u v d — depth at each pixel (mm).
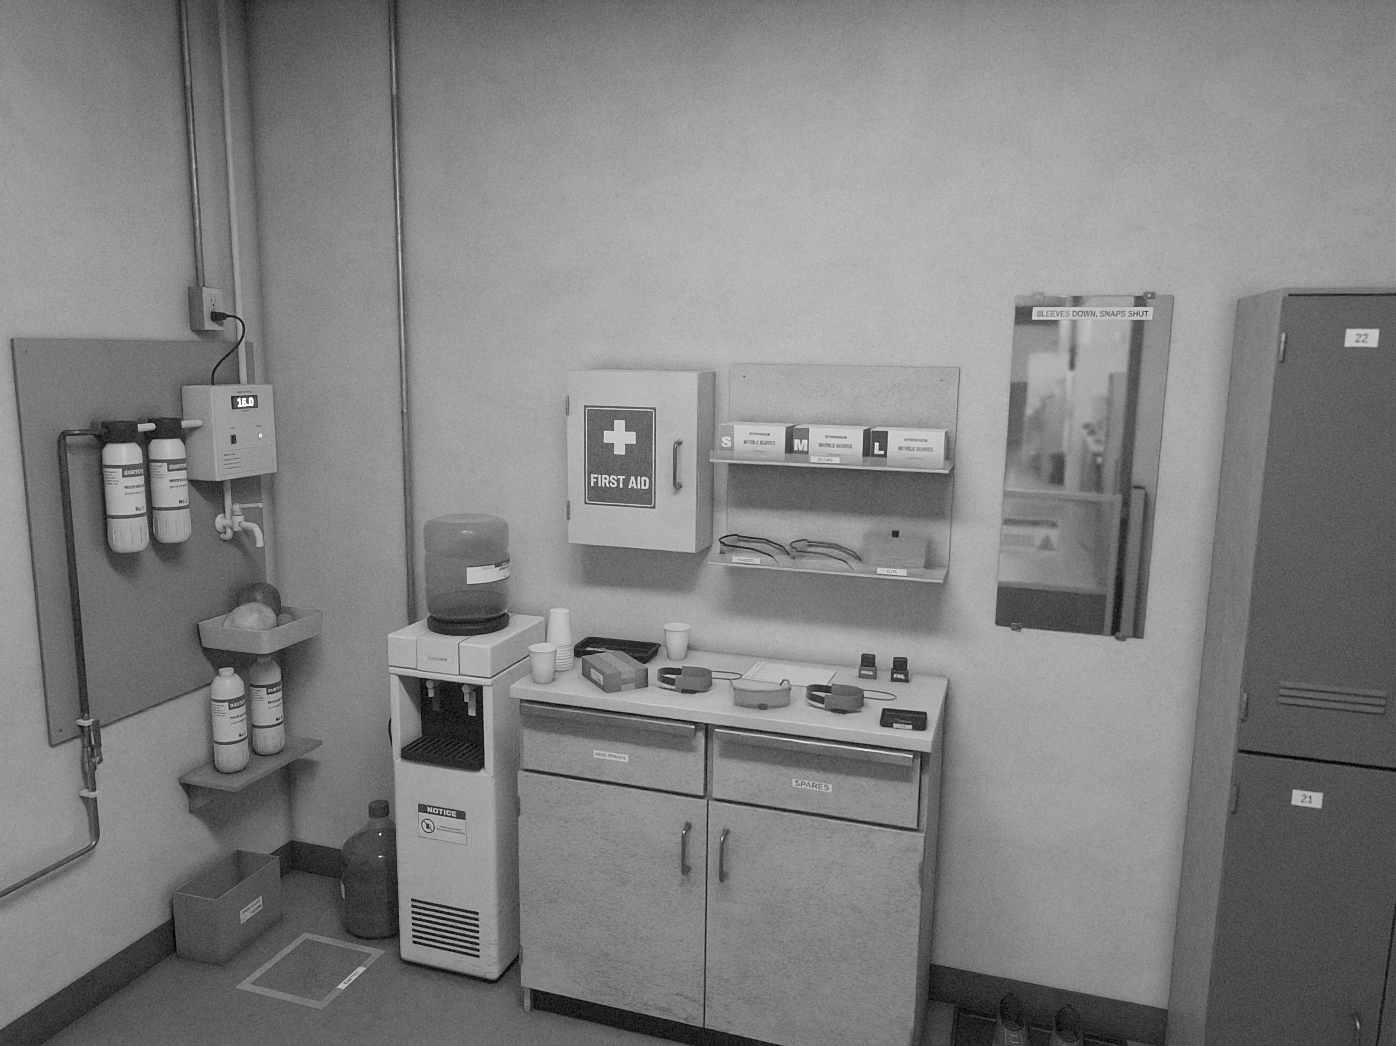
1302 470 1866
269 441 2973
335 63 2874
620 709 2391
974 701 2580
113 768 2670
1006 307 2414
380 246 2918
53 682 2471
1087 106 2296
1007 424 2454
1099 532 2420
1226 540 2197
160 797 2826
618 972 2527
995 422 2462
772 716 2293
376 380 2989
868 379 2534
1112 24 2256
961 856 2652
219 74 2861
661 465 2590
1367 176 2150
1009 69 2335
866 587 2623
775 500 2657
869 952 2308
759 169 2547
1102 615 2447
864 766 2245
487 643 2622
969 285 2433
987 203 2393
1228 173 2229
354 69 2858
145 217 2656
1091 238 2334
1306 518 1876
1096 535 2424
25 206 2341
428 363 2926
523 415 2856
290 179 2977
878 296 2503
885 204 2465
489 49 2723
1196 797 2342
